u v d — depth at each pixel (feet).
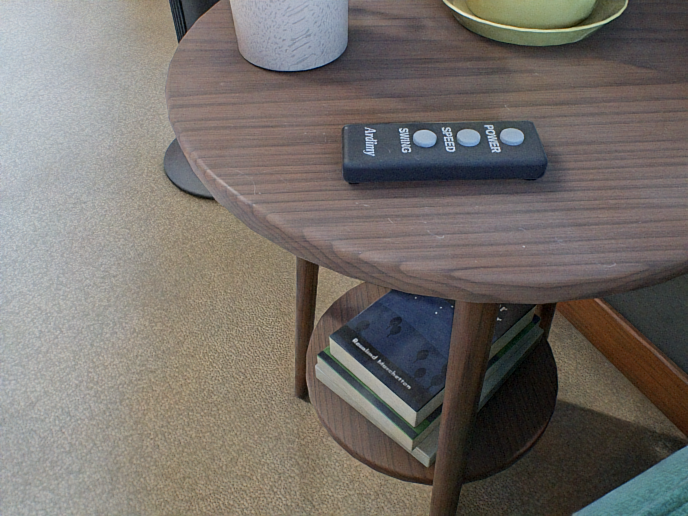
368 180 1.046
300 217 1.013
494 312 1.285
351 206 1.030
